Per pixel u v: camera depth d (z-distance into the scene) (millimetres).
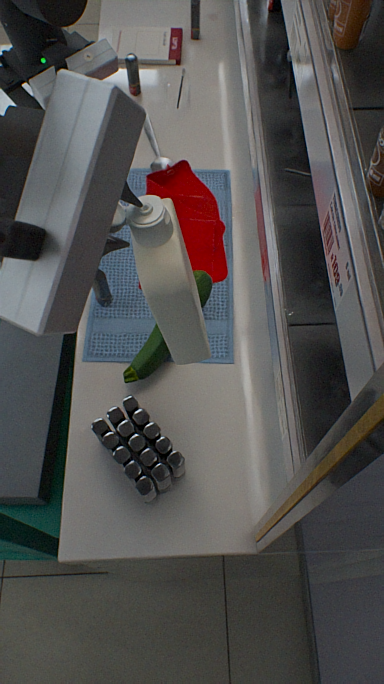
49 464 1286
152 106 978
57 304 189
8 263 189
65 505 653
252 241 839
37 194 183
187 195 876
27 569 1425
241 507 652
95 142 174
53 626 1364
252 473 671
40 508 1286
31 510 1283
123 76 1014
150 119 962
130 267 812
